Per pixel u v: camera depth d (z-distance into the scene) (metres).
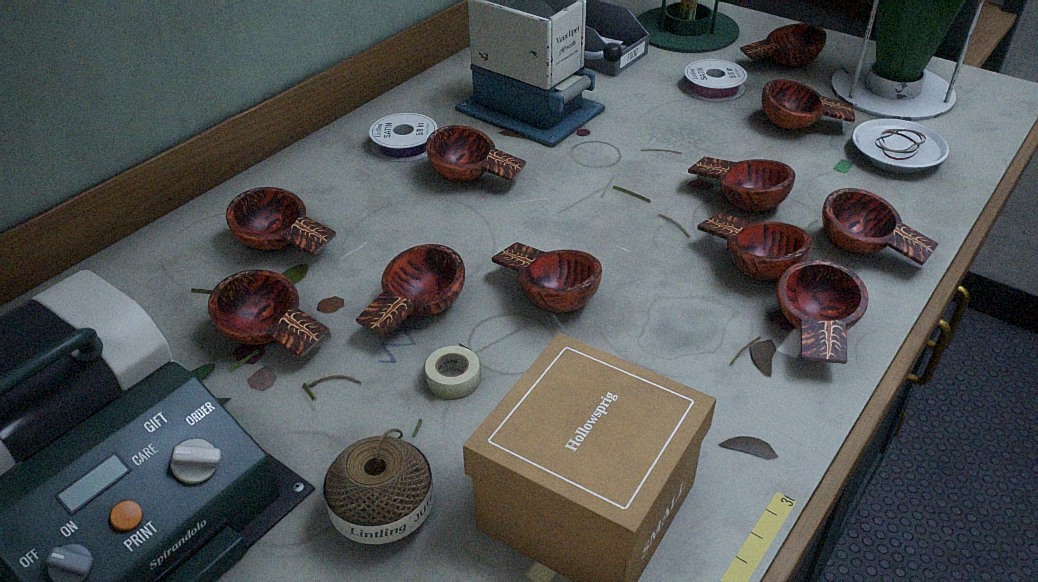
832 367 0.776
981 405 1.924
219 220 0.955
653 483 0.560
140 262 0.900
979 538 1.667
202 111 0.960
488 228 0.939
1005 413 1.906
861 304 0.780
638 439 0.588
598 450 0.581
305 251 0.872
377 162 1.043
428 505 0.632
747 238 0.880
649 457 0.577
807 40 1.227
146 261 0.901
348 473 0.612
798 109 1.102
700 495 0.672
